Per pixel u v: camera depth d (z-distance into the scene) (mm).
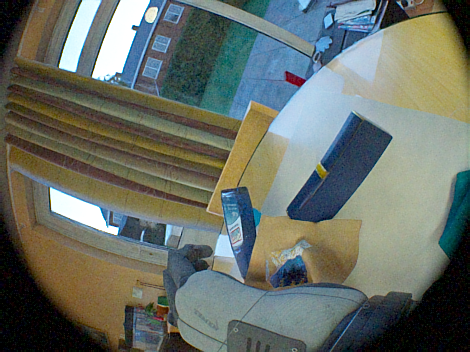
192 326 89
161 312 1437
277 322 69
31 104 793
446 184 161
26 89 787
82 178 1075
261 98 2904
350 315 58
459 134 155
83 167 1006
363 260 243
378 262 217
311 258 288
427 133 206
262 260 420
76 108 885
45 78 802
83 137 916
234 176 936
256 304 82
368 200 278
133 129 971
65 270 1285
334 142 270
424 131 211
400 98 268
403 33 266
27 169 900
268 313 75
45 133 864
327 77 470
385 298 54
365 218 271
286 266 314
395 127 263
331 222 305
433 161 189
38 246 1167
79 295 1386
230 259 665
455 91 169
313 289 80
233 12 1251
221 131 1075
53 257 1228
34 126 843
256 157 720
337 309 63
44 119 850
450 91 177
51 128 903
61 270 1275
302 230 369
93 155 1028
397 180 239
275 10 3372
